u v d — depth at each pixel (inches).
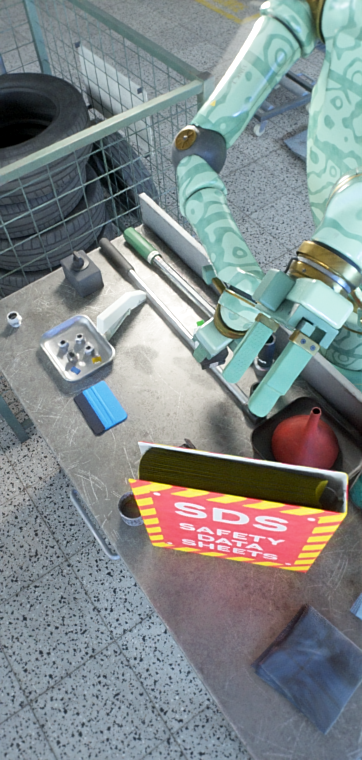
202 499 26.05
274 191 104.48
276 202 102.74
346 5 29.84
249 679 31.35
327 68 33.32
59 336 46.04
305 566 33.06
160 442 40.17
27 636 64.54
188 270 49.30
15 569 69.03
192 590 34.34
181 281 47.15
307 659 31.38
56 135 70.72
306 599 33.51
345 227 19.48
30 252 82.47
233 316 30.59
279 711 30.34
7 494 74.72
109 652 62.95
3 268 87.11
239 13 145.44
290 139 111.42
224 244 30.80
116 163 87.29
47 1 158.75
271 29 32.03
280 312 20.04
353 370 49.79
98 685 61.13
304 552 30.46
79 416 41.89
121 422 41.33
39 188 73.07
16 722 59.62
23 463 77.11
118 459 39.68
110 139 87.07
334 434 38.58
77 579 67.81
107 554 39.27
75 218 82.69
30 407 42.66
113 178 105.29
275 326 23.45
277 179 106.35
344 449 38.59
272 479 25.65
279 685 30.82
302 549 30.02
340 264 19.46
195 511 27.89
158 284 48.65
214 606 33.71
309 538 28.05
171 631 33.11
